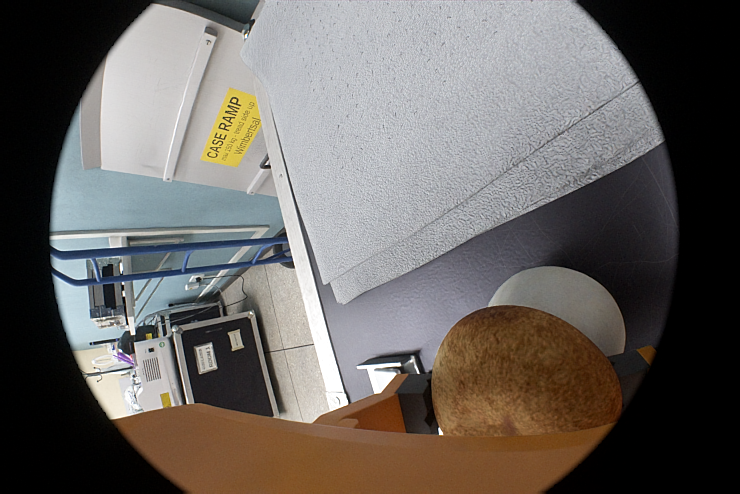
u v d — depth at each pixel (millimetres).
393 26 167
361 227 193
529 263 130
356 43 192
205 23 390
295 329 1615
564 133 107
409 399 80
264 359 1839
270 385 1793
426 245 160
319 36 224
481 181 131
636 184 97
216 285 2344
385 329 201
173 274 960
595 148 99
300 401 1630
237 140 661
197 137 618
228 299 2513
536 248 128
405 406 80
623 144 92
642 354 59
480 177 131
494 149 126
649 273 94
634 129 88
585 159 102
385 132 176
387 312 199
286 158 266
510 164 121
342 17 202
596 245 109
